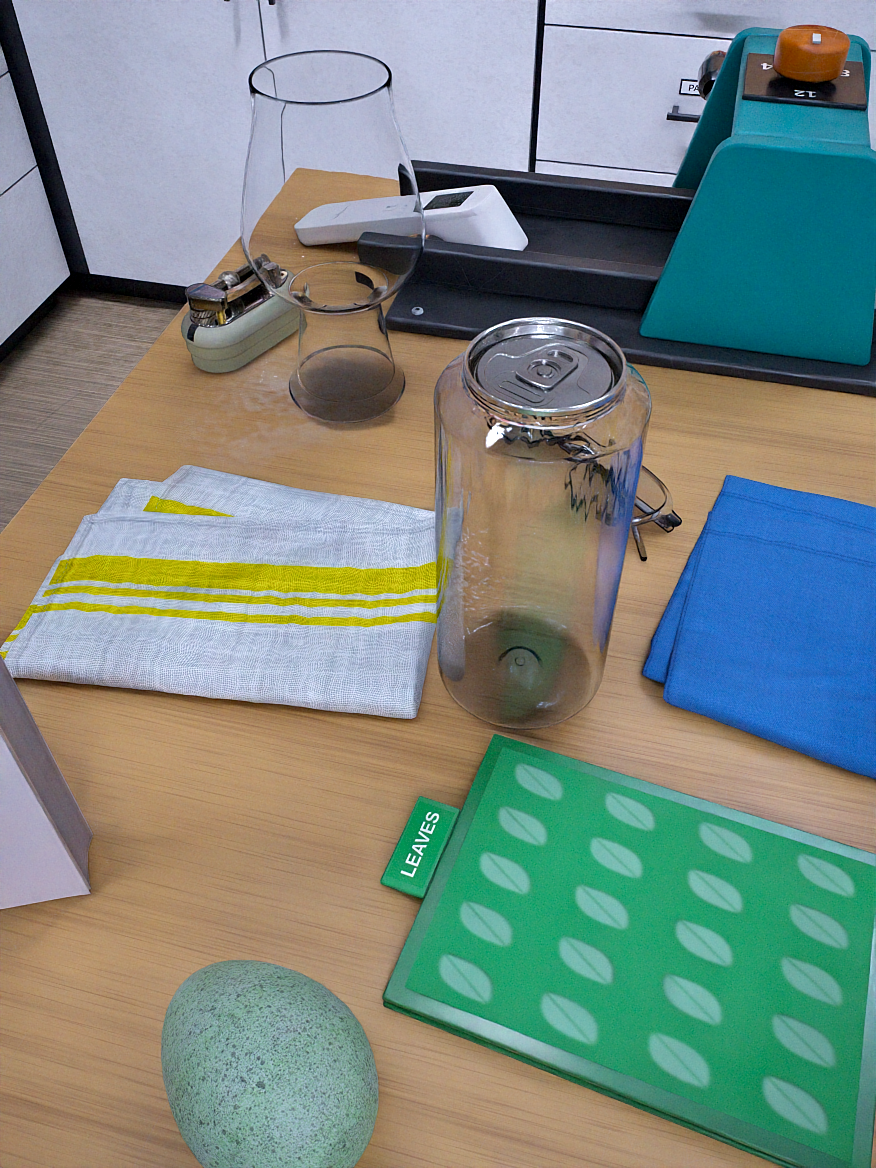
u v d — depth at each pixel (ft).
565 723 1.420
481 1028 1.104
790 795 1.338
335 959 1.187
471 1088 1.088
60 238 7.306
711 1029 1.101
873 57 5.200
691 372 2.010
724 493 1.747
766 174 1.750
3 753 1.015
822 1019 1.108
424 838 1.263
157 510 1.705
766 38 2.078
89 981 1.170
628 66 5.523
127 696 1.457
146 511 1.696
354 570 1.589
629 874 1.228
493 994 1.128
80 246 7.313
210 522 1.677
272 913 1.227
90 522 1.696
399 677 1.422
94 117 6.545
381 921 1.219
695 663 1.444
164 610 1.533
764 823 1.277
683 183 2.358
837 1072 1.070
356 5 5.650
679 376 2.001
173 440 1.867
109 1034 1.129
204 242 7.018
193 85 6.223
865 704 1.399
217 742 1.401
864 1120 1.038
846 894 1.209
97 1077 1.098
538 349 1.133
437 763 1.375
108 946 1.199
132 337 7.411
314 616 1.523
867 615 1.521
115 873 1.264
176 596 1.555
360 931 1.211
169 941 1.203
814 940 1.170
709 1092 1.057
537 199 2.372
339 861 1.275
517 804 1.297
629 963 1.152
